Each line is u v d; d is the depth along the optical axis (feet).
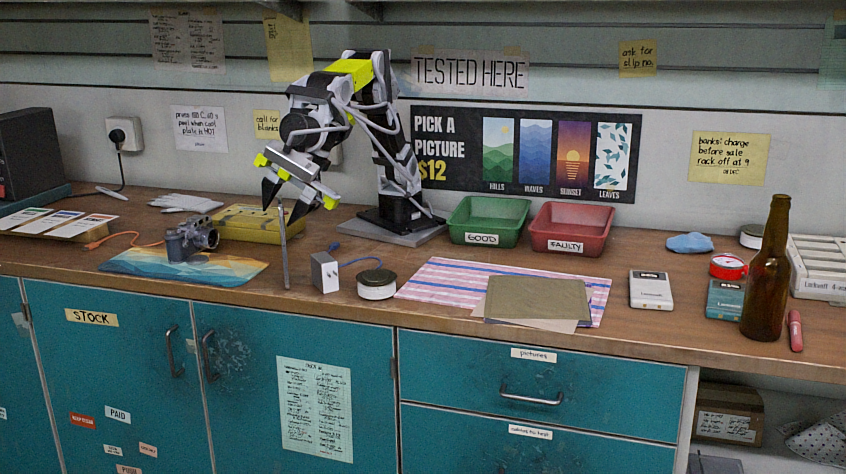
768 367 3.544
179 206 5.846
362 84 4.375
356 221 5.388
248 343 4.483
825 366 3.460
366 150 5.760
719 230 5.152
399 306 4.128
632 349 3.726
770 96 4.742
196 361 4.663
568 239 4.770
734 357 3.579
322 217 5.642
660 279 4.303
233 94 5.946
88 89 6.359
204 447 4.908
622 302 4.138
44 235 5.254
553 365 3.901
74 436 5.268
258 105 5.912
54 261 4.850
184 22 5.832
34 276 4.828
